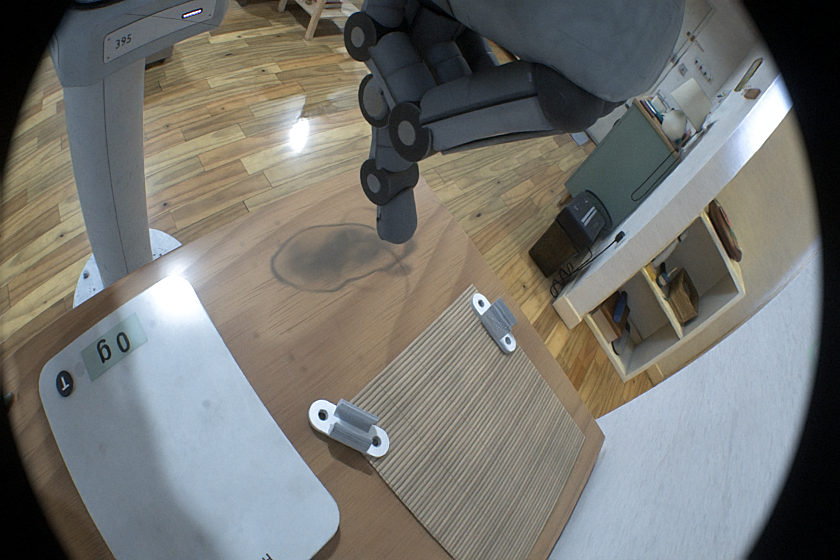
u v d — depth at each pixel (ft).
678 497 0.813
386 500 0.945
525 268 6.244
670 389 1.340
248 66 5.562
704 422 0.957
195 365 0.822
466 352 1.288
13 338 2.132
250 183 4.535
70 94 1.138
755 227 4.311
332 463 0.932
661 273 5.336
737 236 4.650
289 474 0.815
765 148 3.707
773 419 0.613
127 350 0.740
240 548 0.673
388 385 1.103
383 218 0.484
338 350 1.094
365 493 0.931
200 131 4.518
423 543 0.924
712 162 3.582
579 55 0.181
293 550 0.728
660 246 4.555
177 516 0.635
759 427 0.659
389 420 1.053
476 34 0.373
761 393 0.740
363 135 5.943
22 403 0.528
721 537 0.529
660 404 1.330
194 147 4.361
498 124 0.262
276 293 1.083
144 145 3.984
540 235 6.943
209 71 5.113
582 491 1.338
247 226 1.135
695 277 5.517
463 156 6.958
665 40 0.173
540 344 1.492
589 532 1.068
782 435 0.536
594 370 5.939
